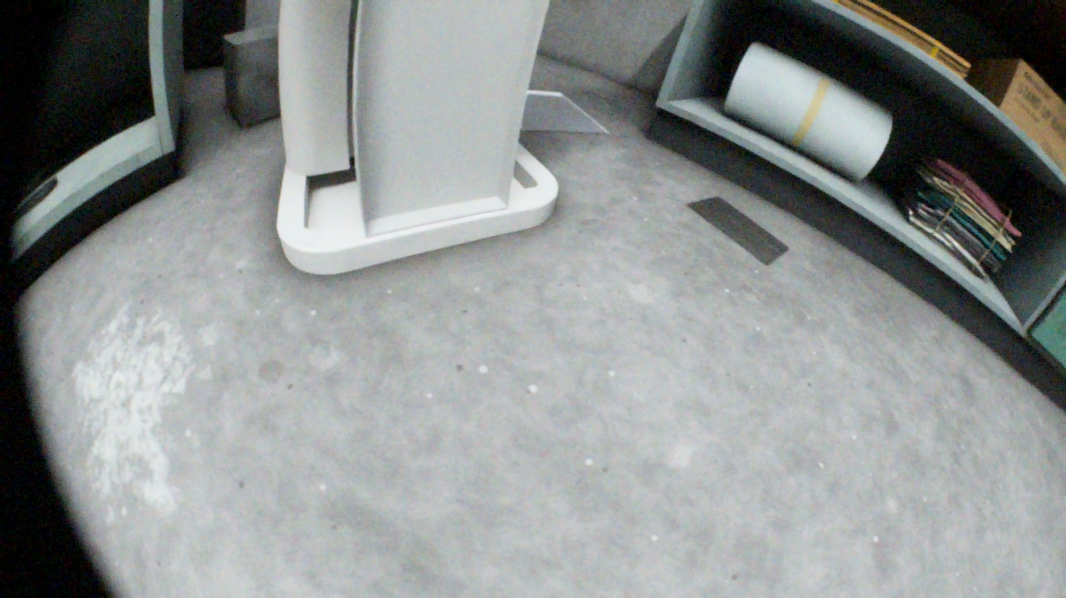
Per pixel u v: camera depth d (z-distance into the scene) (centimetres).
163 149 17.3
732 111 85.7
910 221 76.2
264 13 58.8
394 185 30.7
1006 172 82.0
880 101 97.0
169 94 16.4
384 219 31.5
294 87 25.0
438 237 35.2
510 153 36.9
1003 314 59.2
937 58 54.3
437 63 26.5
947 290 67.9
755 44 77.5
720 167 83.1
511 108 35.0
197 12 36.3
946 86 56.5
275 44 35.9
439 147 32.0
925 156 80.8
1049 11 34.0
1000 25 59.3
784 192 78.7
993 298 61.9
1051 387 56.8
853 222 73.8
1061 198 53.0
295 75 24.3
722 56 97.3
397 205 32.2
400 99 26.1
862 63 94.5
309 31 22.4
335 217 32.9
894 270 73.1
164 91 14.1
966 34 71.7
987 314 63.9
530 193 44.8
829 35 83.8
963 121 76.7
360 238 28.8
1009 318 58.5
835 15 58.8
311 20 21.9
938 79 56.0
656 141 87.4
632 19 123.7
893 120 97.4
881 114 71.7
